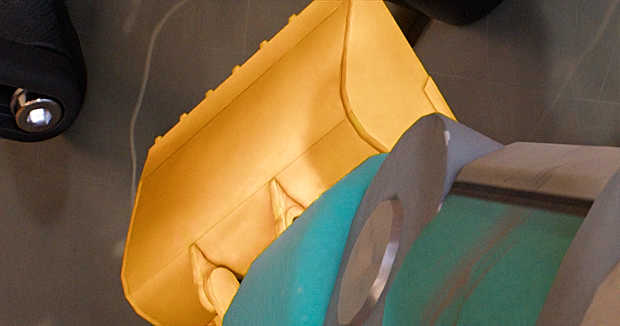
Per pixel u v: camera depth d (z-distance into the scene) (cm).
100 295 31.9
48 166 34.3
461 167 7.4
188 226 22.1
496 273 6.1
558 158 6.4
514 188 6.5
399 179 8.0
